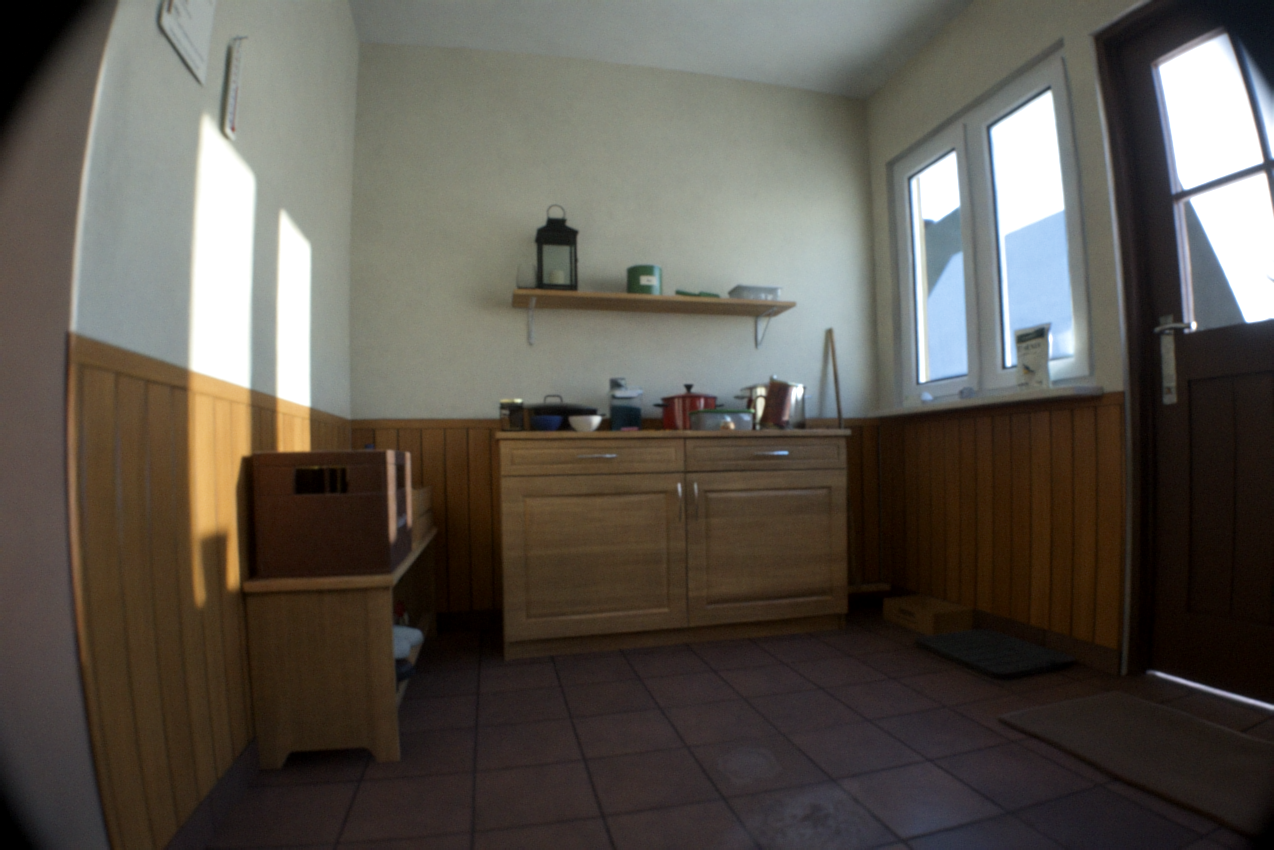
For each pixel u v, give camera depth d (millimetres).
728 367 2872
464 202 2593
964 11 2314
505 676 2025
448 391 2584
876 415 2864
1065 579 2017
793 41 2588
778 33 2535
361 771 1369
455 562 2593
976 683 1839
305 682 1377
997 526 2325
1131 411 1798
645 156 2776
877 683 1887
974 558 2446
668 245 2802
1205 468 1632
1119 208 1790
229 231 1275
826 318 2988
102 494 821
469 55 2589
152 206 943
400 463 1638
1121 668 1804
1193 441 1672
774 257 2924
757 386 2592
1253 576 1489
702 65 2775
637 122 2766
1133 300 1771
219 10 1115
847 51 2647
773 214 2922
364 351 2505
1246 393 1506
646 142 2776
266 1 1374
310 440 1928
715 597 2345
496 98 2619
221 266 1241
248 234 1387
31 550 732
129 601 880
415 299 2550
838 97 3006
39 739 729
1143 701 1566
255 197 1420
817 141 2977
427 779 1342
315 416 1988
